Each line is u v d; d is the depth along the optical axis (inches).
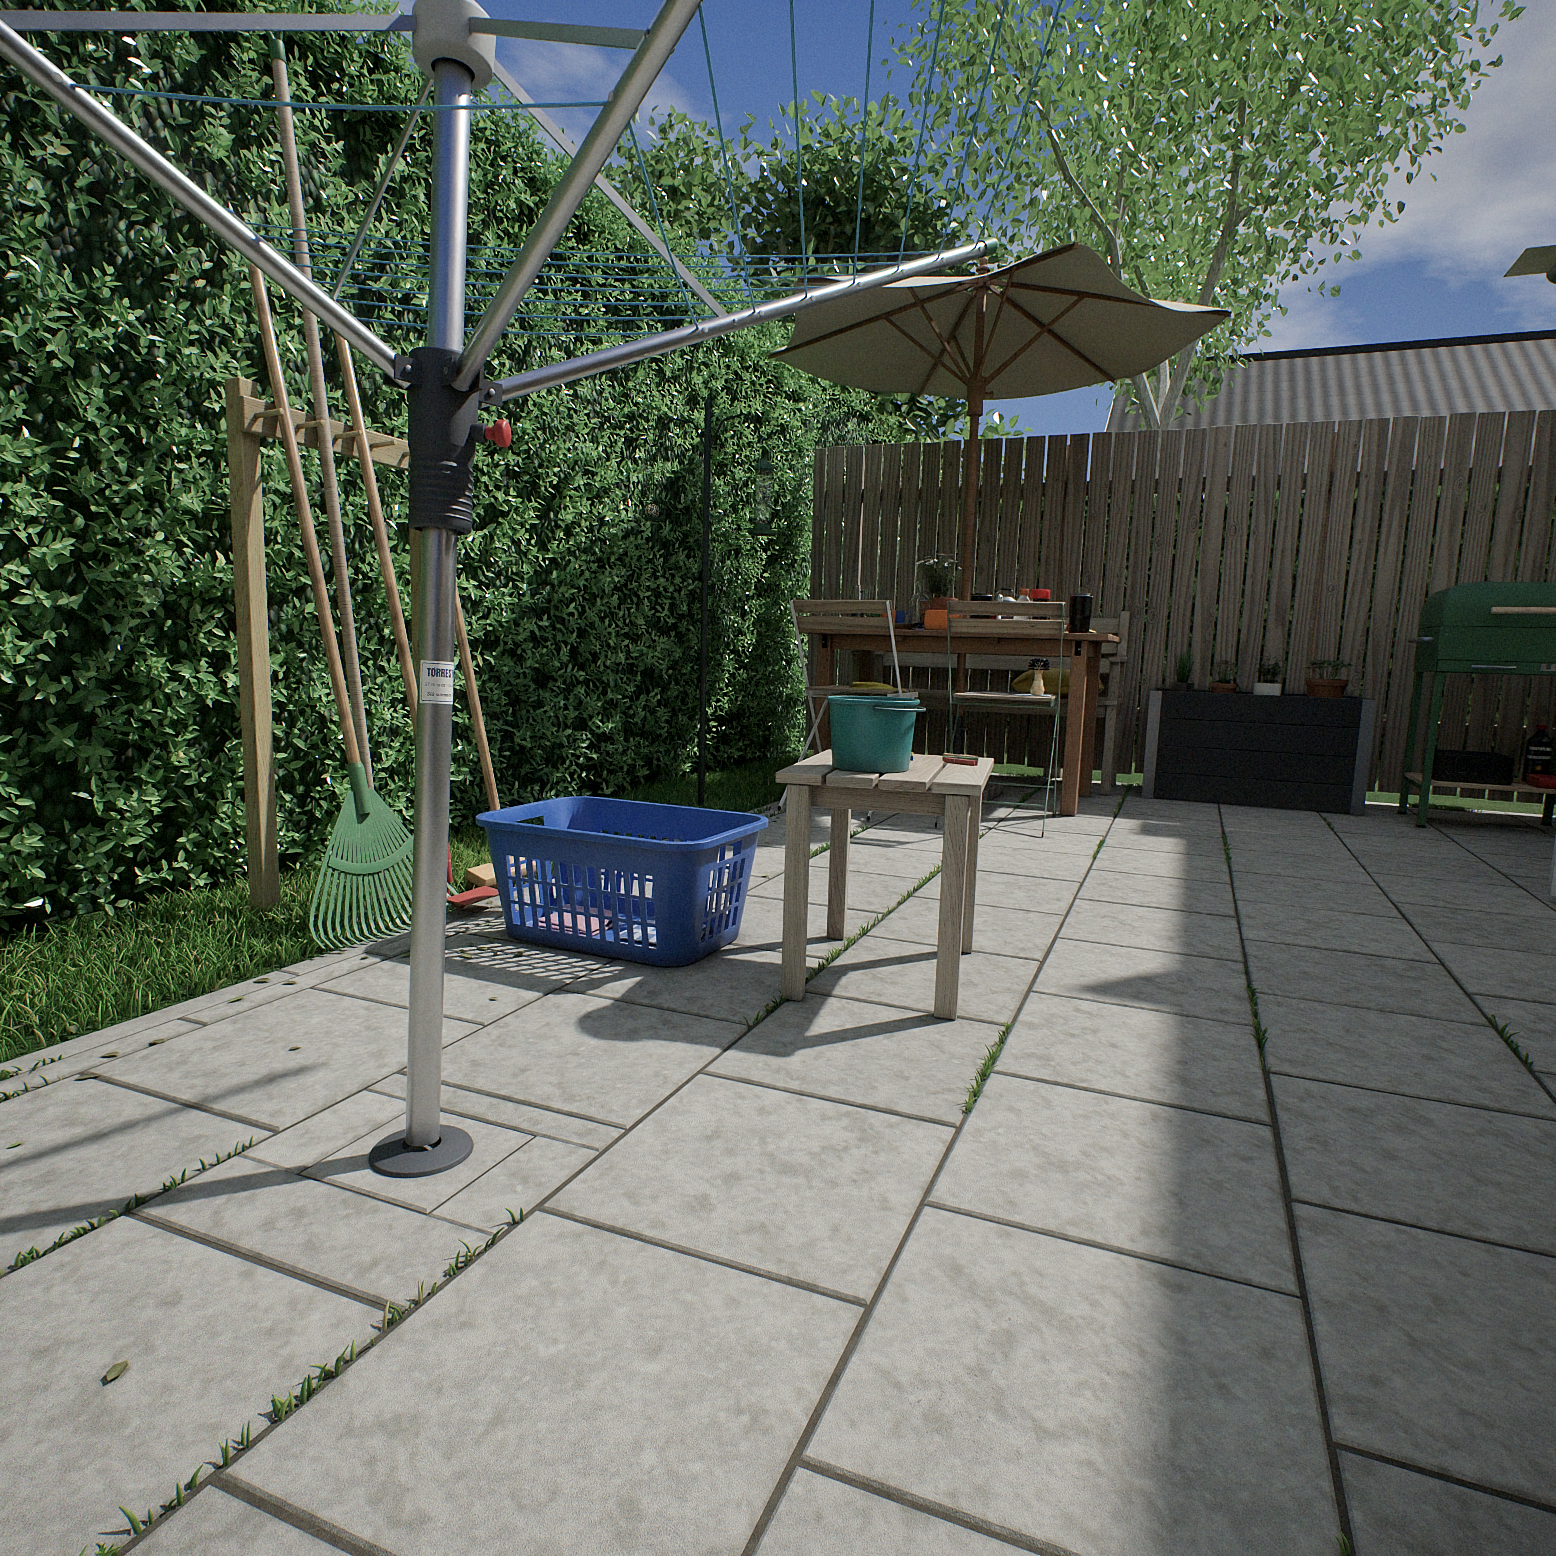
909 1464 30.38
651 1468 29.92
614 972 75.03
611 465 145.48
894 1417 32.23
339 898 79.82
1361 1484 30.16
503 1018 65.22
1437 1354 35.96
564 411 134.83
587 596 140.91
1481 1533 28.57
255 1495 28.72
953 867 65.80
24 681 77.50
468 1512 28.24
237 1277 38.21
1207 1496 29.51
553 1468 29.83
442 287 44.00
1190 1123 53.34
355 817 82.50
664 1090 55.31
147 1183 44.52
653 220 293.60
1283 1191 46.95
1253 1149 50.69
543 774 138.23
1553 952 87.84
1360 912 99.93
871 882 106.59
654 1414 32.03
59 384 77.34
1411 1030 67.93
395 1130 49.91
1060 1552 27.63
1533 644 145.30
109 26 35.57
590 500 144.34
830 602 147.00
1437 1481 30.37
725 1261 40.27
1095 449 191.09
